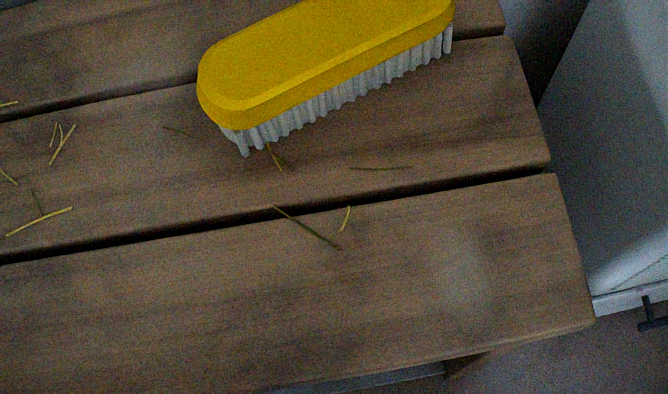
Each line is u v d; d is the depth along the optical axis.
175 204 0.443
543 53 0.790
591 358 0.878
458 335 0.406
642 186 0.502
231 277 0.424
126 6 0.508
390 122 0.461
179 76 0.484
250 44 0.420
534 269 0.419
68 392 0.398
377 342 0.406
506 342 0.404
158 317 0.415
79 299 0.420
